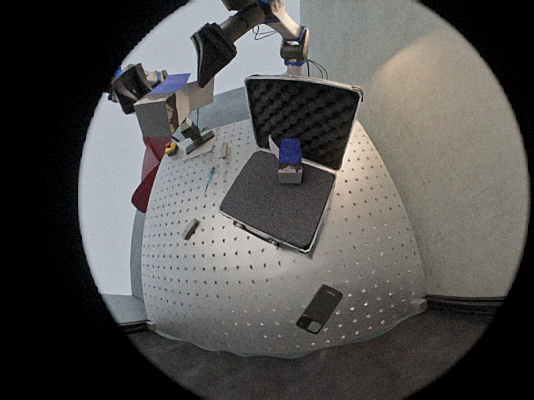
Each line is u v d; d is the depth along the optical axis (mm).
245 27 139
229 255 445
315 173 492
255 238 474
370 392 84
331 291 389
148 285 342
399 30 305
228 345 293
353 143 663
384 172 591
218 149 658
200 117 2314
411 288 379
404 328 280
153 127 138
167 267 399
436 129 422
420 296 359
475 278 249
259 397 98
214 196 542
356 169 595
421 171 581
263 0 101
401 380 87
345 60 921
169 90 130
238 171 593
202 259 431
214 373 147
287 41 316
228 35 133
